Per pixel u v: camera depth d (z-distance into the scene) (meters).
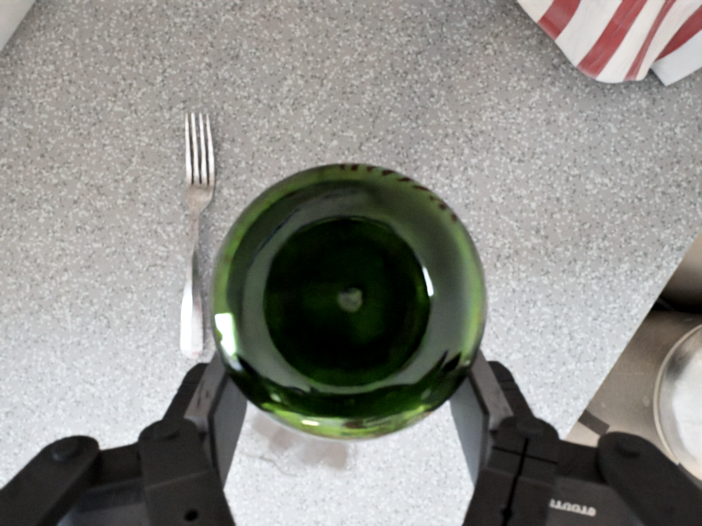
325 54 0.465
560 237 0.454
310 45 0.466
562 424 0.450
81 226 0.468
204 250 0.464
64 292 0.466
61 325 0.466
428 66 0.462
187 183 0.463
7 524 0.088
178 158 0.467
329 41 0.466
